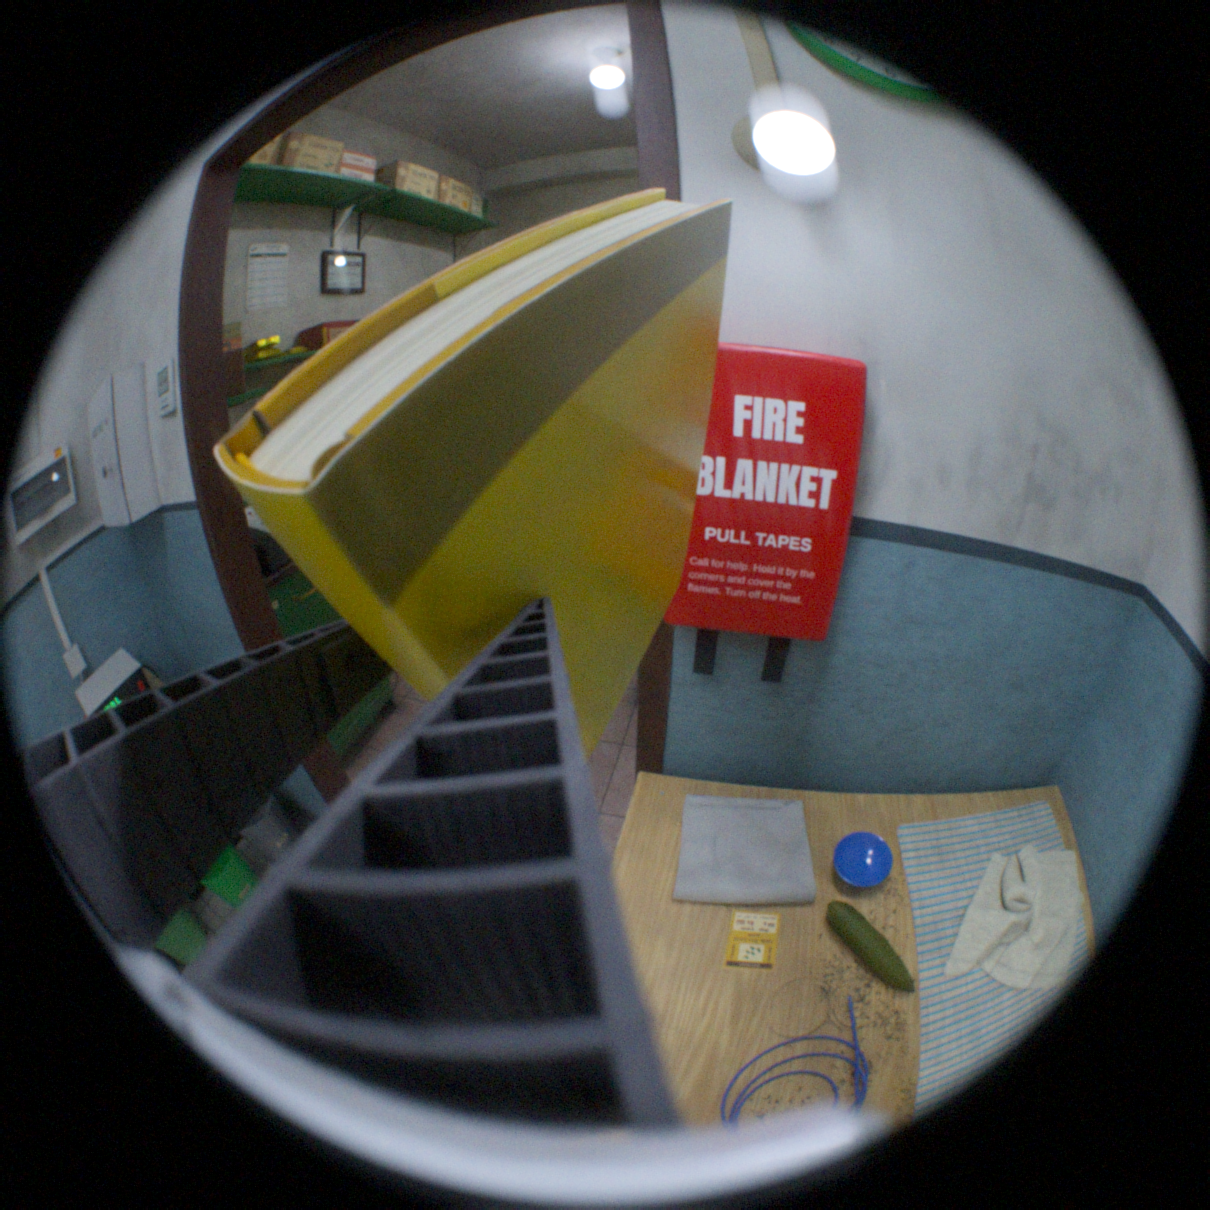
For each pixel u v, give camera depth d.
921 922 0.357
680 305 0.107
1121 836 0.229
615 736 1.826
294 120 0.312
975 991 0.234
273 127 0.295
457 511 0.062
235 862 0.907
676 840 0.531
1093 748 0.382
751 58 0.177
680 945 0.402
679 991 0.350
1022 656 0.428
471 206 1.974
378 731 1.816
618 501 0.126
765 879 0.453
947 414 0.346
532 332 0.059
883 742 0.549
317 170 0.895
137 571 0.963
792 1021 0.294
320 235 1.337
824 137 0.165
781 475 0.394
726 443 0.395
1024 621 0.409
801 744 0.585
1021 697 0.452
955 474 0.371
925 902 0.380
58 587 0.596
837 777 0.598
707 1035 0.298
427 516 0.057
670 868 0.495
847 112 0.198
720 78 0.214
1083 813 0.355
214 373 0.626
